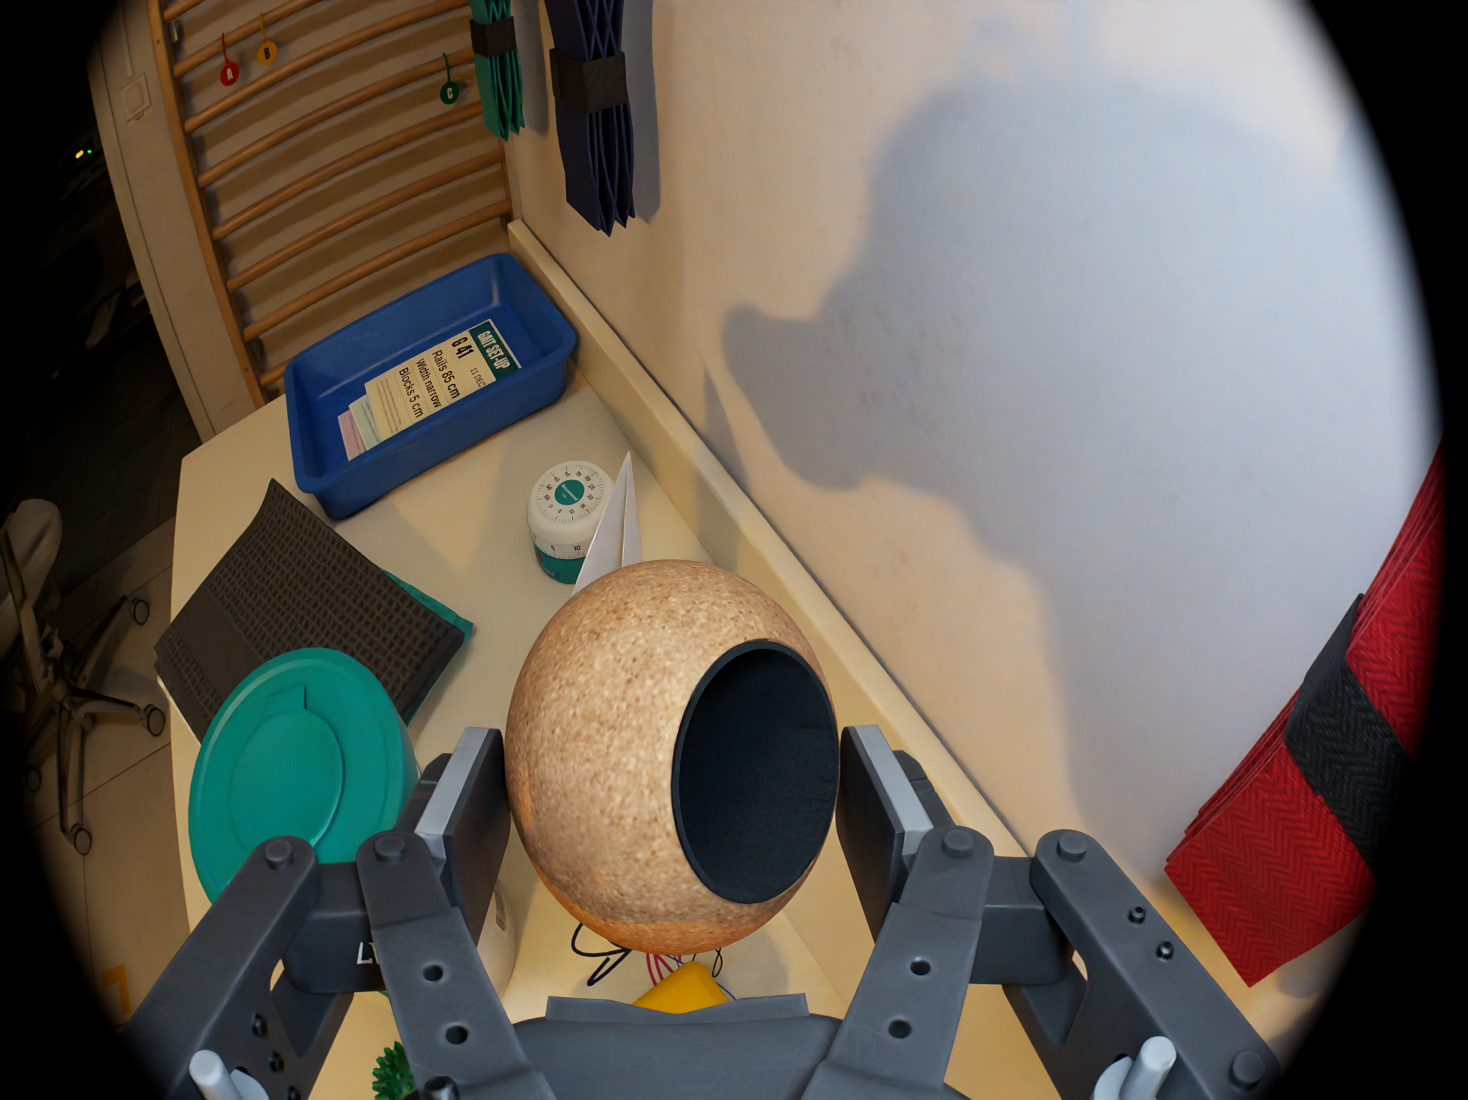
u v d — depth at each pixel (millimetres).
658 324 497
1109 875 79
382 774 215
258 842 192
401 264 1795
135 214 1158
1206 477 164
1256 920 114
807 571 423
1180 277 151
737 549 452
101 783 1122
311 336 1724
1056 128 171
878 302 280
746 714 146
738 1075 58
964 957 64
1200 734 187
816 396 349
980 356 239
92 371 2459
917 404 281
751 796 142
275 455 594
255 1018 56
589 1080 57
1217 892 127
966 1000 304
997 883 90
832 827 376
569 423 600
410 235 1765
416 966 61
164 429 2029
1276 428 135
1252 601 157
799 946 333
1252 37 99
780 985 320
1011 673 279
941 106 208
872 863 109
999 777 309
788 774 136
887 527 332
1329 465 120
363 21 1334
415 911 76
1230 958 122
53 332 2877
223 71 1096
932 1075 50
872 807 111
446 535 522
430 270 1863
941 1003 59
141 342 2542
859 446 330
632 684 109
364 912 80
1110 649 221
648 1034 63
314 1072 67
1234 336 140
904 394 287
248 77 1212
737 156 331
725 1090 56
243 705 228
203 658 409
